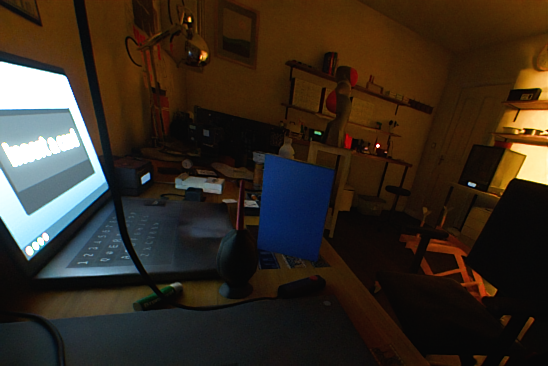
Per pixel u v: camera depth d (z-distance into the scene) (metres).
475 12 2.548
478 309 0.992
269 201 0.417
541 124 2.634
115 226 0.387
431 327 0.815
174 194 0.606
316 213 0.419
